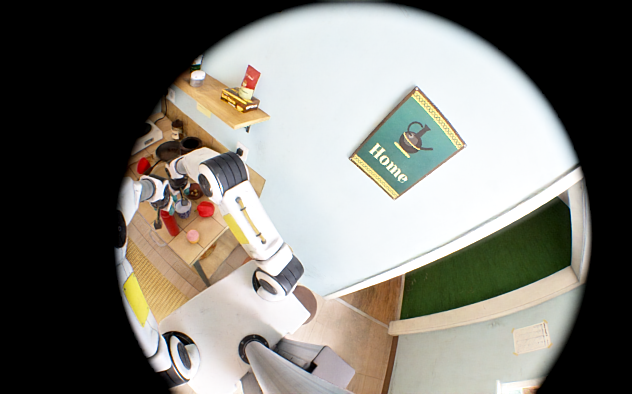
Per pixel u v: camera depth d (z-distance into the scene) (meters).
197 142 0.582
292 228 1.020
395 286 2.420
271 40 0.329
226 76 0.436
